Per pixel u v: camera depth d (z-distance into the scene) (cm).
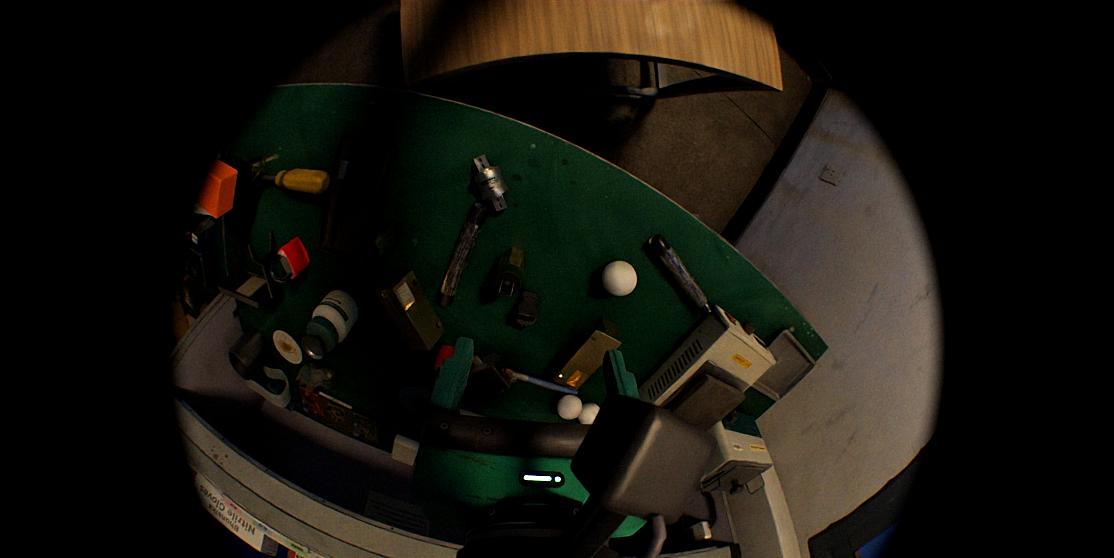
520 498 10.8
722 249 35.1
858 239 48.7
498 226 33.4
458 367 18.8
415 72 25.2
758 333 44.5
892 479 26.4
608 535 7.5
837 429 47.6
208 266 25.1
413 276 36.6
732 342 37.7
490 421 14.2
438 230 33.2
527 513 9.9
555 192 31.0
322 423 61.0
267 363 46.9
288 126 19.0
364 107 21.2
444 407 16.0
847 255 53.1
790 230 76.5
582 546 7.6
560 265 37.0
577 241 35.0
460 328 42.8
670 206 31.8
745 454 47.0
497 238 34.4
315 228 30.3
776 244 82.5
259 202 24.9
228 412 36.5
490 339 44.3
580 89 67.2
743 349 38.6
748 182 94.9
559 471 12.4
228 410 36.5
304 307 38.5
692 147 88.6
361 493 55.9
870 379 41.6
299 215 28.4
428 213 31.6
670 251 33.6
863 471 35.6
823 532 38.5
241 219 25.4
